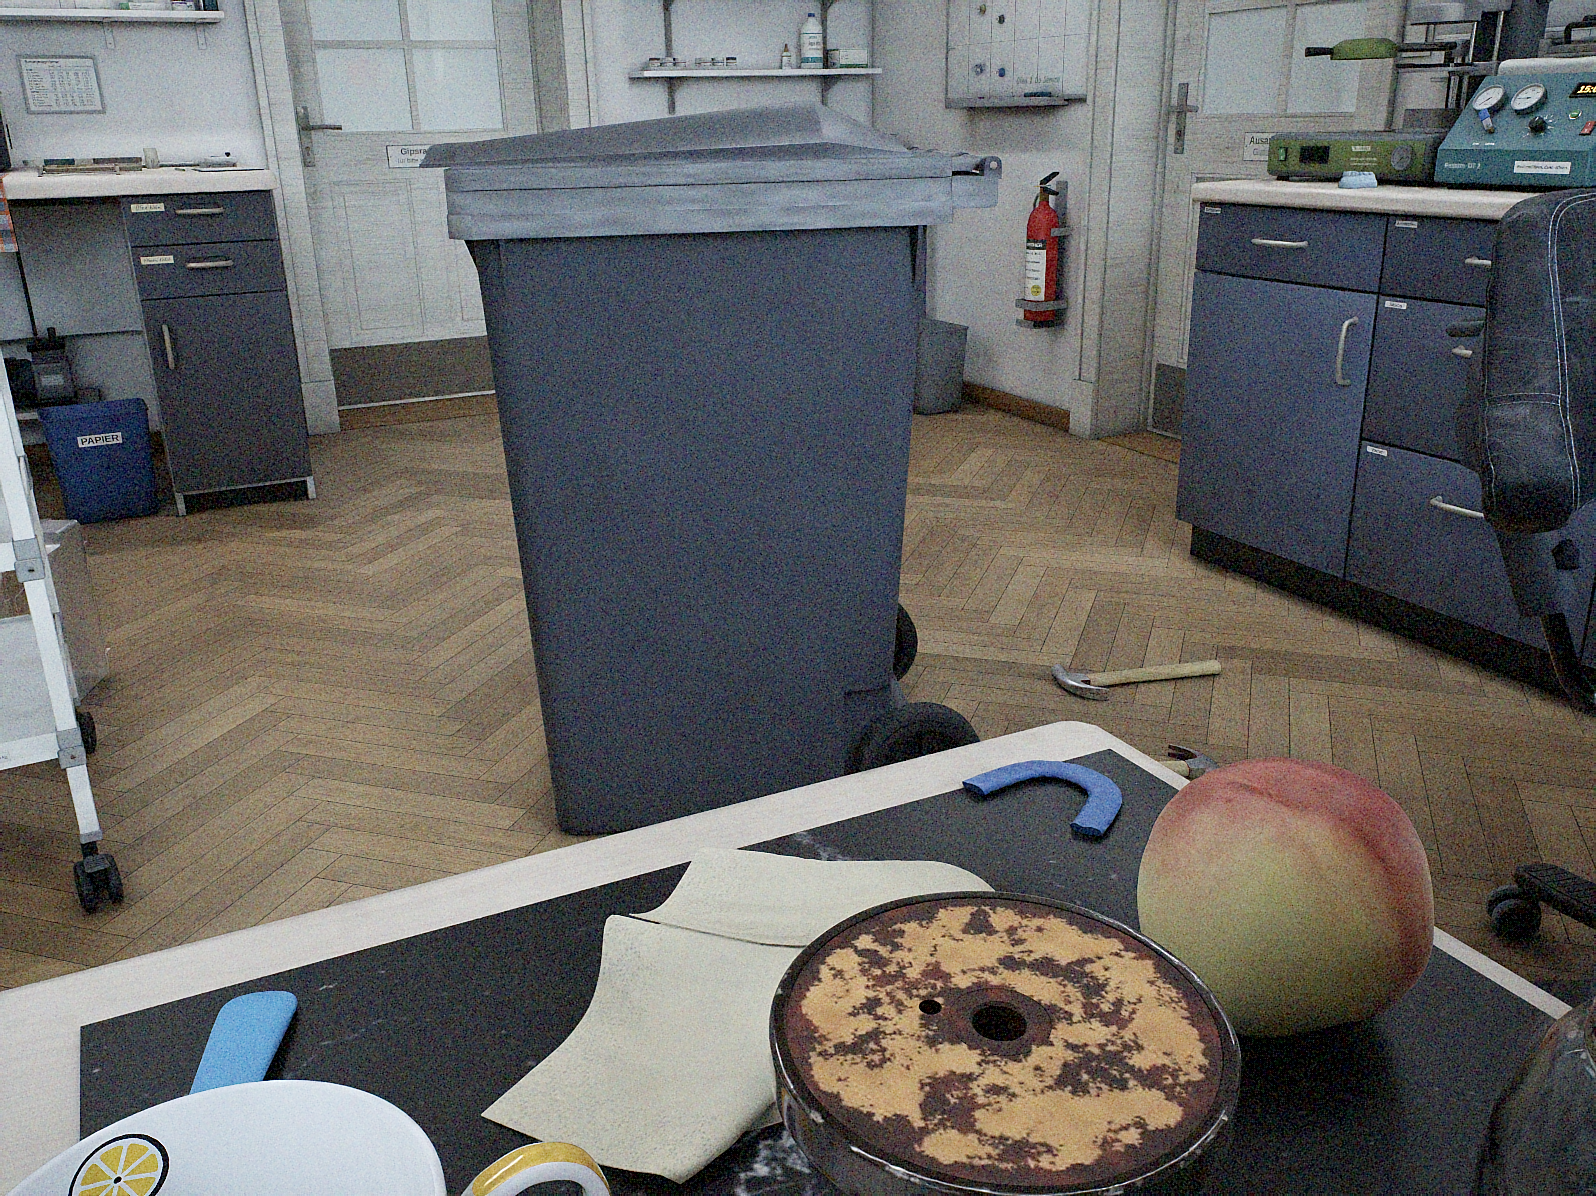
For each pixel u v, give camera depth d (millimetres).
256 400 3936
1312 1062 390
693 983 400
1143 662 2774
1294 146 3015
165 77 4439
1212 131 4192
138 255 3696
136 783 2369
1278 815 382
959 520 3751
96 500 3899
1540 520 1335
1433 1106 373
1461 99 2941
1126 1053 198
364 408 5361
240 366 3890
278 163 4642
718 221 1800
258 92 4546
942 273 5303
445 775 2369
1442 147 2659
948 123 5095
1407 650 2803
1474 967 433
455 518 3882
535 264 1814
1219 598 3119
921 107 5240
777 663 2075
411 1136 252
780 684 2089
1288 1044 398
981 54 4816
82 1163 250
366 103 5069
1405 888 371
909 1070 195
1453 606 2680
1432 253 2589
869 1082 193
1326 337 2846
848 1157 182
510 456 1923
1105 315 4480
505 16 5177
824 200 1808
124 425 3869
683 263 1836
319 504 4055
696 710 2089
